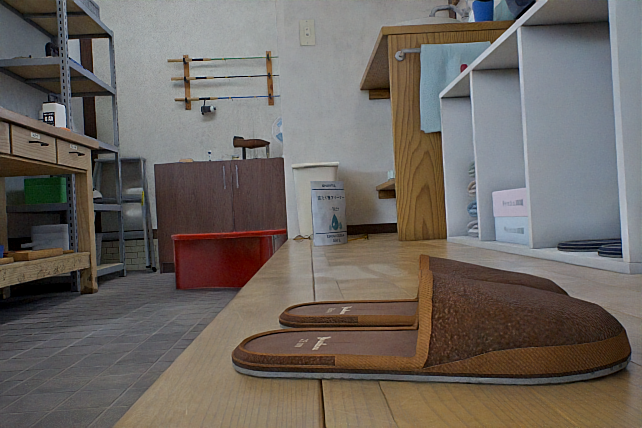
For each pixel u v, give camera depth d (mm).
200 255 2874
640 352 329
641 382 275
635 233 672
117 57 4306
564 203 961
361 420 243
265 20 4331
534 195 960
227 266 2851
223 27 4324
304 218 2201
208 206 3888
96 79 3485
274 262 1141
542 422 231
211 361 360
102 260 4285
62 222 3822
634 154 672
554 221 961
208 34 4321
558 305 296
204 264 2874
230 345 403
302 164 2184
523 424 230
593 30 965
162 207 3882
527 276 419
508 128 1251
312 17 2432
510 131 1251
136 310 2265
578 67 964
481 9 1733
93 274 2932
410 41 1695
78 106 4210
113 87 3843
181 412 266
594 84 964
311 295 636
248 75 4324
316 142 2427
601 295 534
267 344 353
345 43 2434
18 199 3269
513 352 279
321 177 2194
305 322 432
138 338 1701
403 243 1574
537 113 962
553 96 963
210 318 1983
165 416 262
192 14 4320
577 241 924
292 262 1116
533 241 960
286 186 2423
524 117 965
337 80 2432
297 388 294
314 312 461
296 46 2430
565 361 277
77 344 1663
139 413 268
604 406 246
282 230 2773
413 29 1695
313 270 931
